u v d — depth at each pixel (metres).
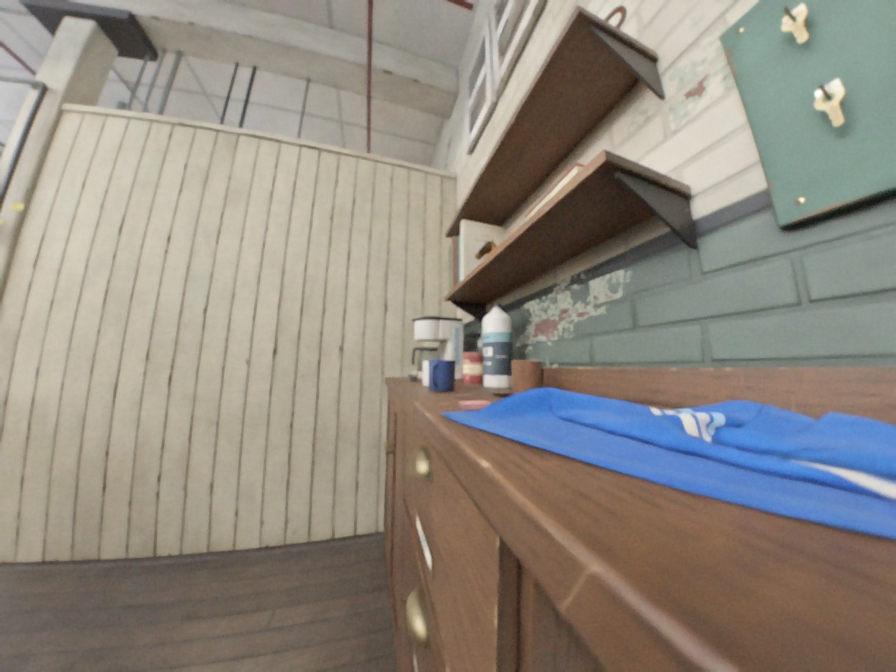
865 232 0.224
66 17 1.109
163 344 1.127
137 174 1.173
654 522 0.096
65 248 1.049
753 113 0.298
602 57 0.439
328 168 1.467
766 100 0.284
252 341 1.240
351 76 1.647
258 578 0.969
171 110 2.047
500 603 0.166
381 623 0.813
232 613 0.807
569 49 0.431
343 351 1.361
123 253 1.119
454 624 0.238
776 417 0.180
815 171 0.247
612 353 0.533
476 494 0.166
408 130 2.346
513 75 0.993
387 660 0.696
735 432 0.150
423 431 0.338
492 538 0.177
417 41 1.633
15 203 0.978
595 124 0.580
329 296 1.376
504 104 1.065
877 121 0.200
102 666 0.585
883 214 0.210
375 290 1.454
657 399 0.420
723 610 0.056
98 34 1.183
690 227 0.384
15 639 0.603
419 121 2.251
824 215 0.247
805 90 0.248
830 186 0.236
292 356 1.285
